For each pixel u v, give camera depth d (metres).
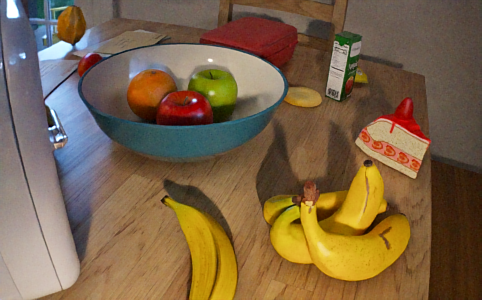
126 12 1.568
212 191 0.497
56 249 0.292
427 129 0.674
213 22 1.464
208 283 0.341
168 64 0.681
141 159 0.542
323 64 0.888
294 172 0.541
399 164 0.553
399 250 0.397
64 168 0.512
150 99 0.564
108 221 0.439
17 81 0.217
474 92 1.234
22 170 0.245
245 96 0.652
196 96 0.534
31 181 0.252
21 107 0.226
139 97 0.564
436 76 1.265
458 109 1.288
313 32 1.352
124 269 0.386
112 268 0.385
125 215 0.450
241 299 0.368
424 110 0.738
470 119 1.286
